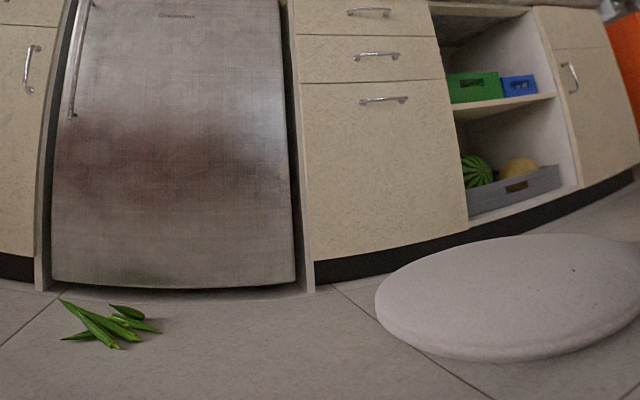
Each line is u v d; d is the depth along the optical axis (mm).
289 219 689
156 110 756
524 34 1193
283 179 732
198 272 594
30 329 343
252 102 810
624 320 197
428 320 313
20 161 625
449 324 290
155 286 560
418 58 953
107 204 629
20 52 744
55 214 590
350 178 757
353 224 702
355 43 939
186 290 638
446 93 914
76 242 571
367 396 241
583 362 193
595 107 992
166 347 369
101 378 259
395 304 378
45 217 609
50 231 618
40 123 678
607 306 215
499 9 1149
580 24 1177
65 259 545
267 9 940
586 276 273
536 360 231
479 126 1373
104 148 688
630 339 193
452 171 803
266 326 462
